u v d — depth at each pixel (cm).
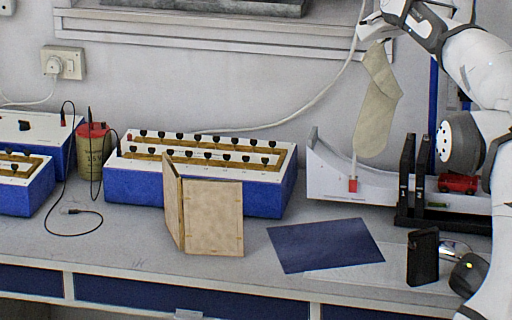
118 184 294.1
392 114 281.5
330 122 305.3
